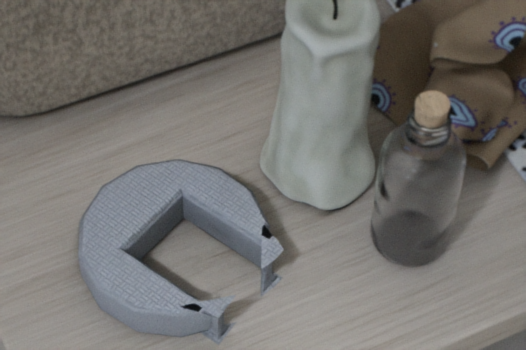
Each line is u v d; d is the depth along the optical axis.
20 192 0.702
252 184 0.705
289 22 0.610
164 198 0.670
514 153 0.712
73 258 0.681
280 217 0.694
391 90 0.727
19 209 0.696
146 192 0.672
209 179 0.676
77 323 0.661
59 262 0.679
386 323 0.661
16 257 0.681
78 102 0.733
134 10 0.682
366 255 0.682
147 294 0.641
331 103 0.634
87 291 0.671
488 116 0.700
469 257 0.681
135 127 0.724
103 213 0.665
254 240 0.660
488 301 0.667
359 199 0.700
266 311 0.664
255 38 0.744
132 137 0.721
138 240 0.662
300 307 0.666
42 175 0.708
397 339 0.656
